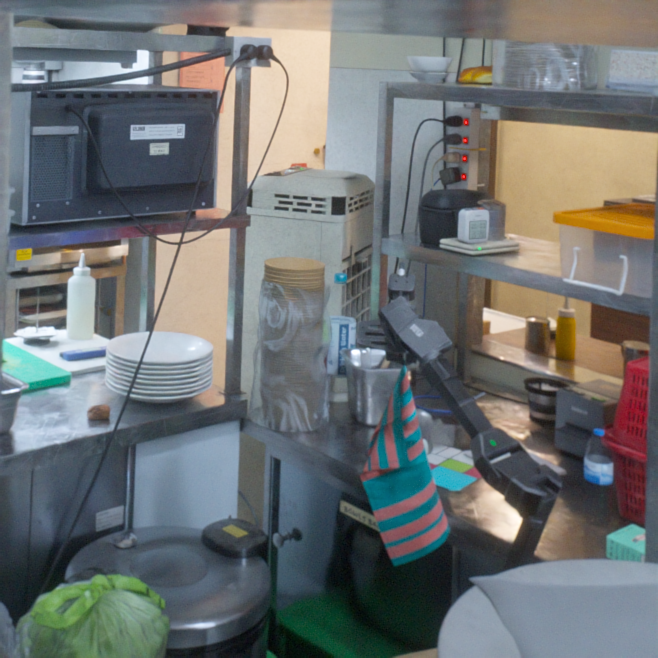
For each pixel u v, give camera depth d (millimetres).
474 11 331
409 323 1779
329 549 2410
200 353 2579
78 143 2344
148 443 2434
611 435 2115
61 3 402
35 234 2237
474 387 2884
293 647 2504
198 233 4361
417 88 2611
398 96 2660
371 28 553
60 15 503
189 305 4351
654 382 894
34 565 2245
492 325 3670
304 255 2945
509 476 1612
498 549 2011
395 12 354
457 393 1718
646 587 842
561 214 2255
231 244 2598
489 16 364
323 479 2419
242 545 2226
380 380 2532
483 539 2037
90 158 2344
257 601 2069
